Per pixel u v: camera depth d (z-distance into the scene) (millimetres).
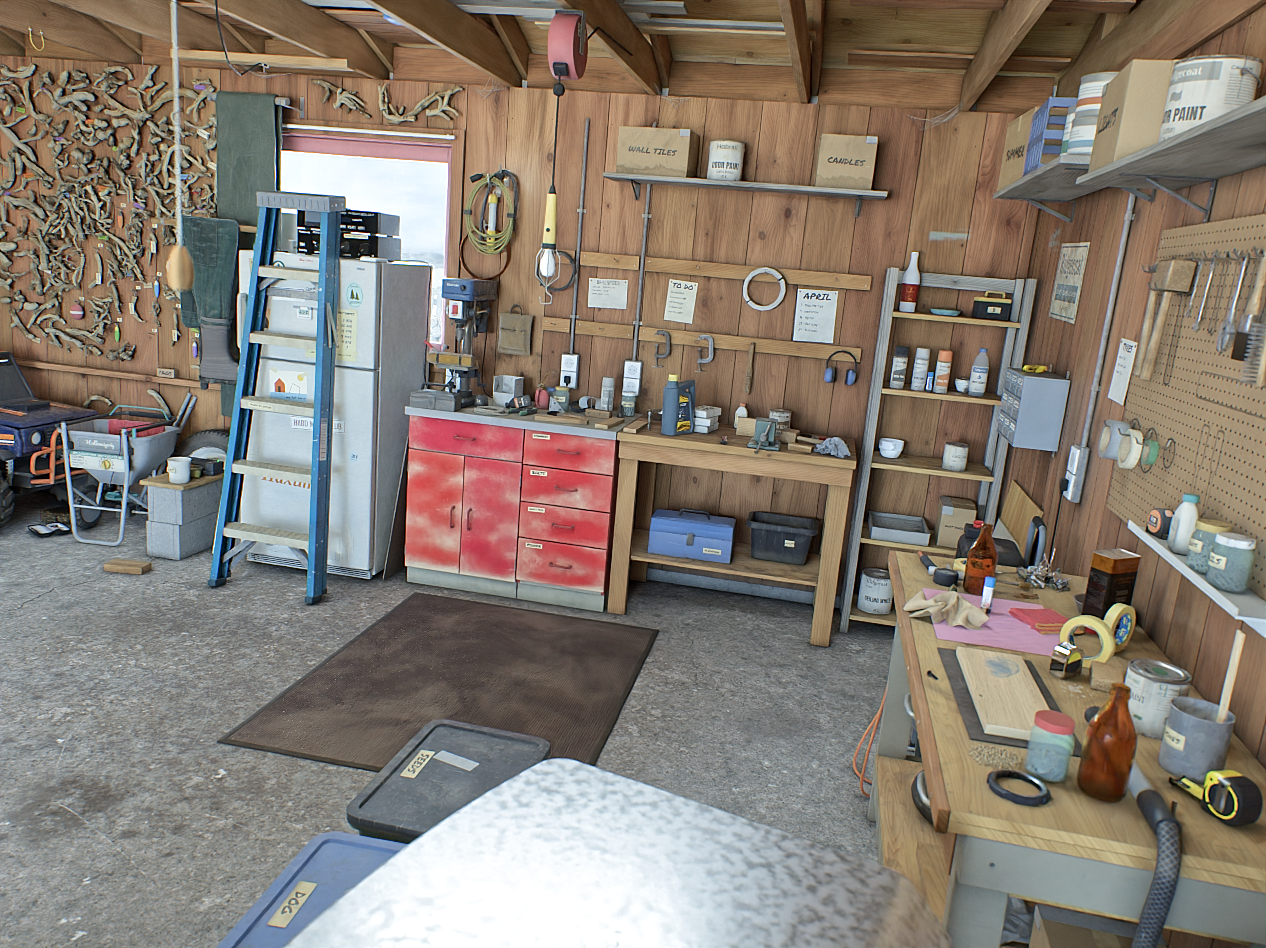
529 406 5084
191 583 4710
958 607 2446
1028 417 3617
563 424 4627
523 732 3515
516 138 5021
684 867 1223
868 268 4790
